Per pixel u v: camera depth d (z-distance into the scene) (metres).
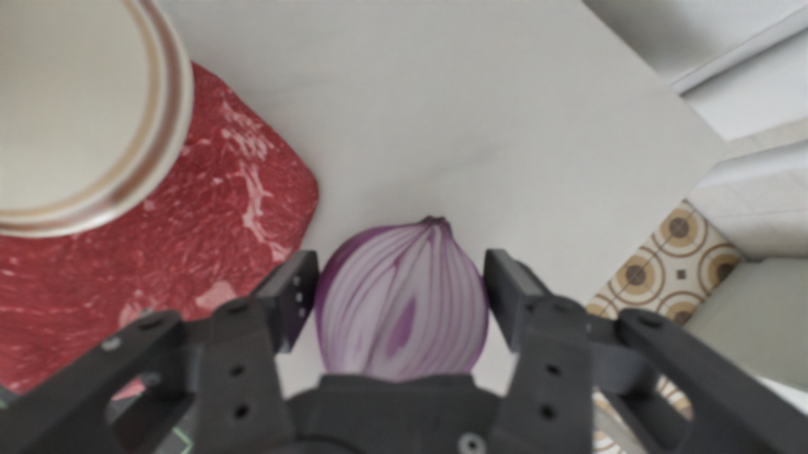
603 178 0.157
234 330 0.066
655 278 1.052
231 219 0.134
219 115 0.137
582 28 0.160
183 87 0.084
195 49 0.154
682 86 0.214
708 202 1.006
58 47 0.073
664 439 0.061
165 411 0.068
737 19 0.159
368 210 0.153
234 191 0.134
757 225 0.940
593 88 0.159
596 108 0.159
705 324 0.993
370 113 0.155
